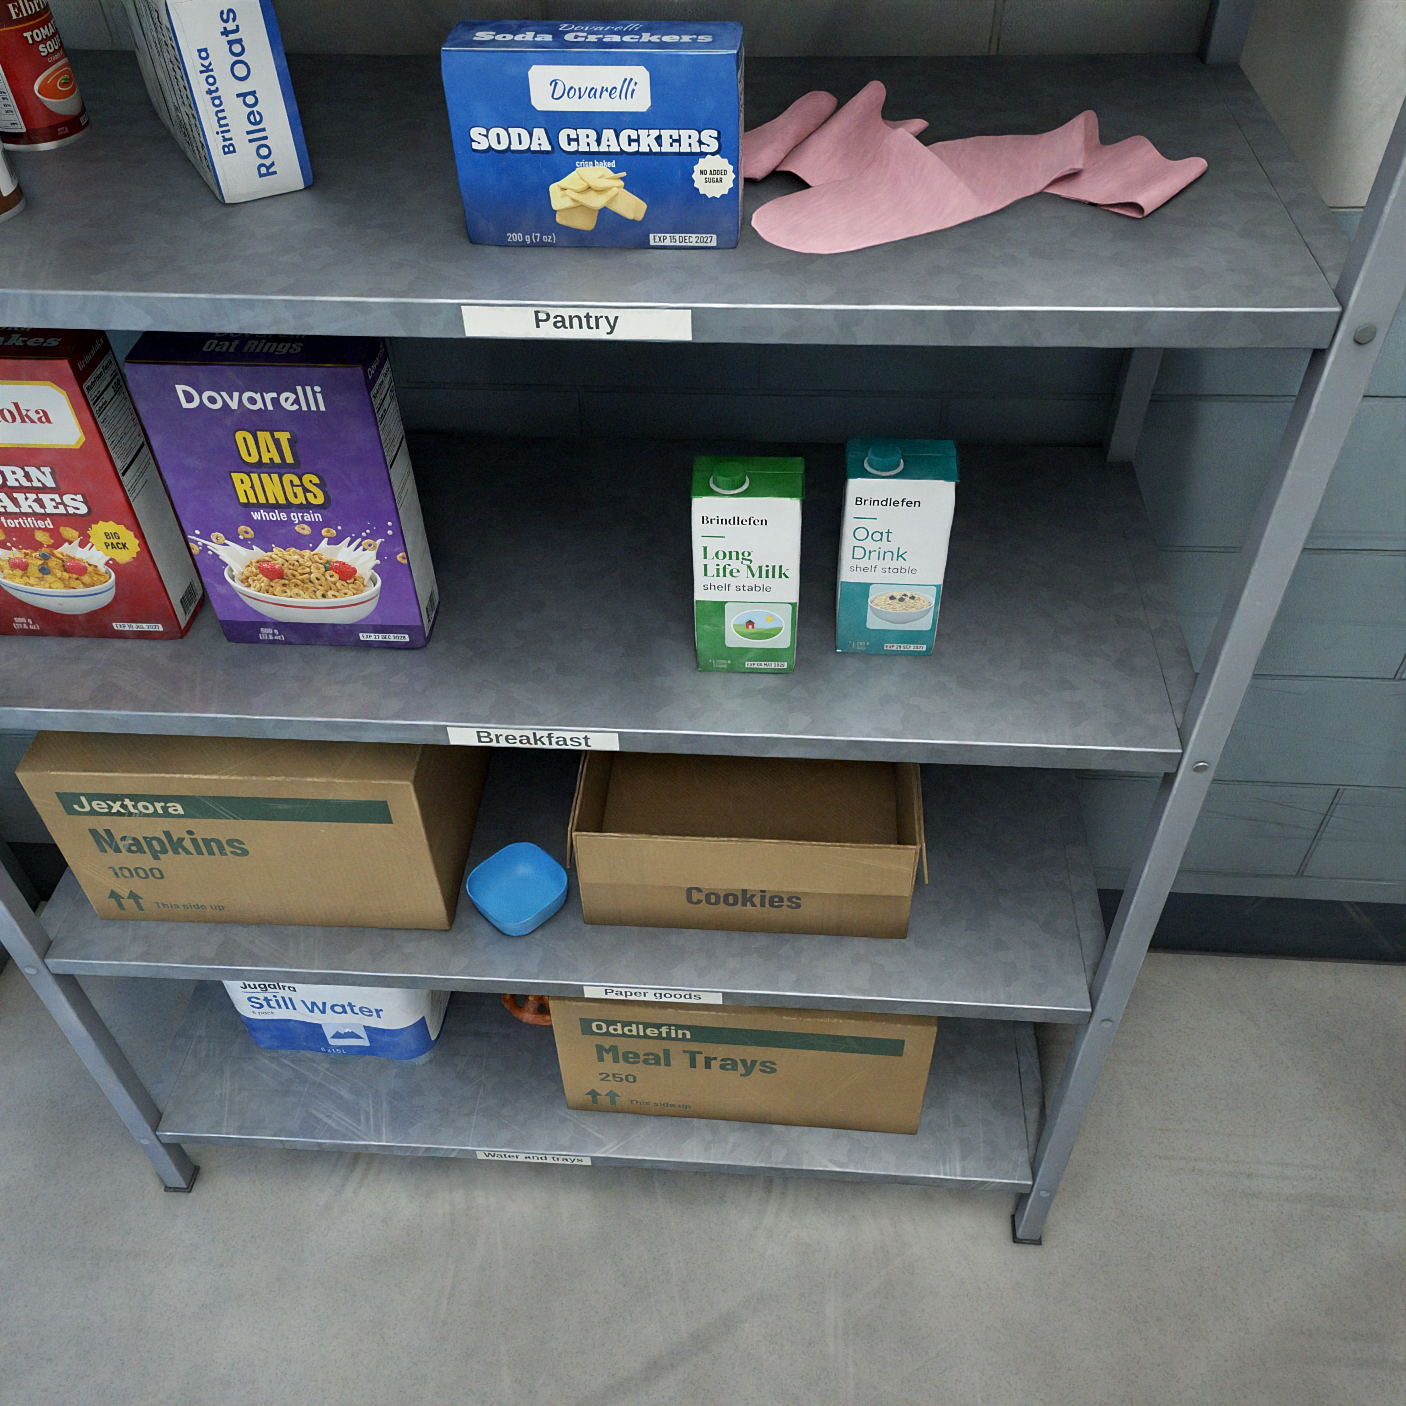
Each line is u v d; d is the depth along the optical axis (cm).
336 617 117.0
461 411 145.6
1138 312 81.1
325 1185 181.7
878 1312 167.8
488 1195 180.0
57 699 115.4
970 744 109.1
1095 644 117.4
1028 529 129.9
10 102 99.8
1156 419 139.9
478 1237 175.9
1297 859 188.5
